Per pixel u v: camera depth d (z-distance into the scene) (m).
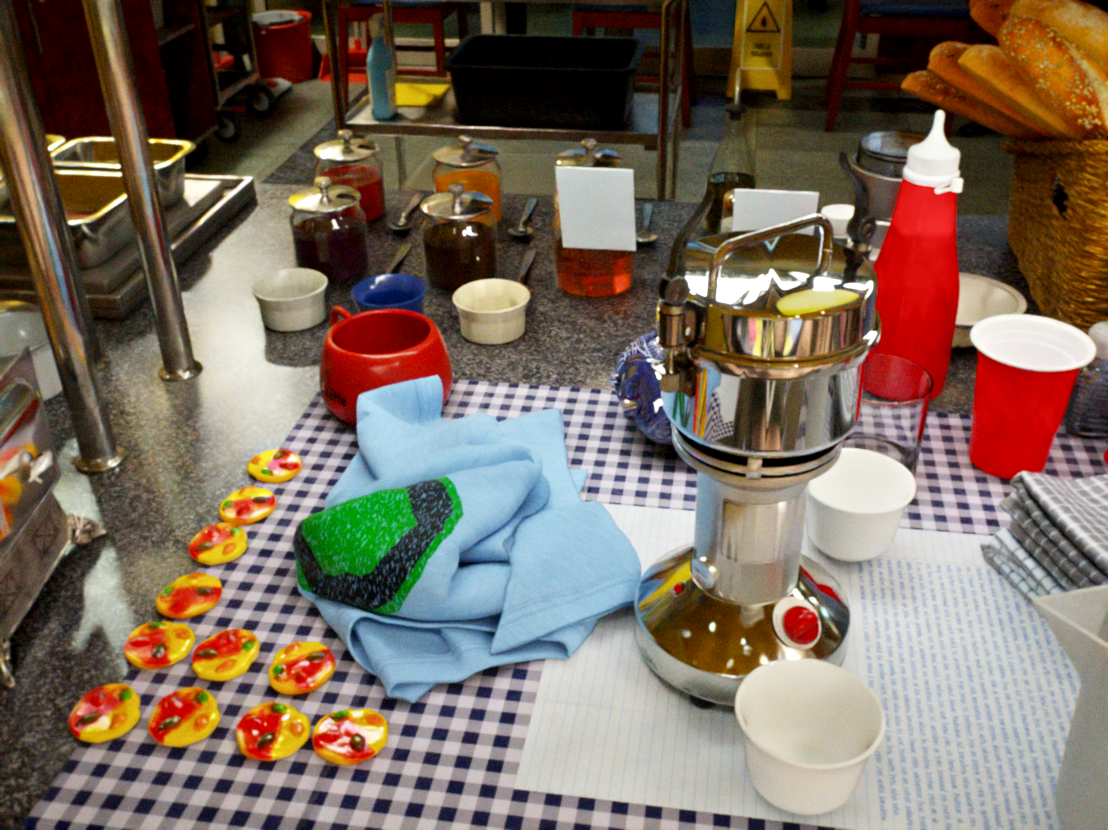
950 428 1.028
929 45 5.158
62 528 0.879
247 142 4.517
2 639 0.779
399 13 4.558
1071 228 1.079
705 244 0.680
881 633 0.802
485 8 5.245
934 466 0.978
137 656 0.783
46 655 0.797
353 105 4.927
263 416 1.066
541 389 1.098
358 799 0.686
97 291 1.264
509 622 0.787
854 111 4.745
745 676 0.717
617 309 1.247
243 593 0.849
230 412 1.073
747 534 0.705
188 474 0.986
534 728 0.732
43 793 0.695
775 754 0.629
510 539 0.850
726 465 0.665
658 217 1.472
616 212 1.119
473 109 2.828
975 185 3.990
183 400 1.094
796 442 0.642
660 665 0.749
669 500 0.942
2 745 0.728
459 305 1.168
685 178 4.094
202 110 4.337
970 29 5.095
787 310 0.603
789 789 0.645
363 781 0.698
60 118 3.341
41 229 0.881
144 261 1.065
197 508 0.943
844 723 0.689
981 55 1.066
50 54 3.271
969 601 0.829
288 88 5.074
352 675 0.775
